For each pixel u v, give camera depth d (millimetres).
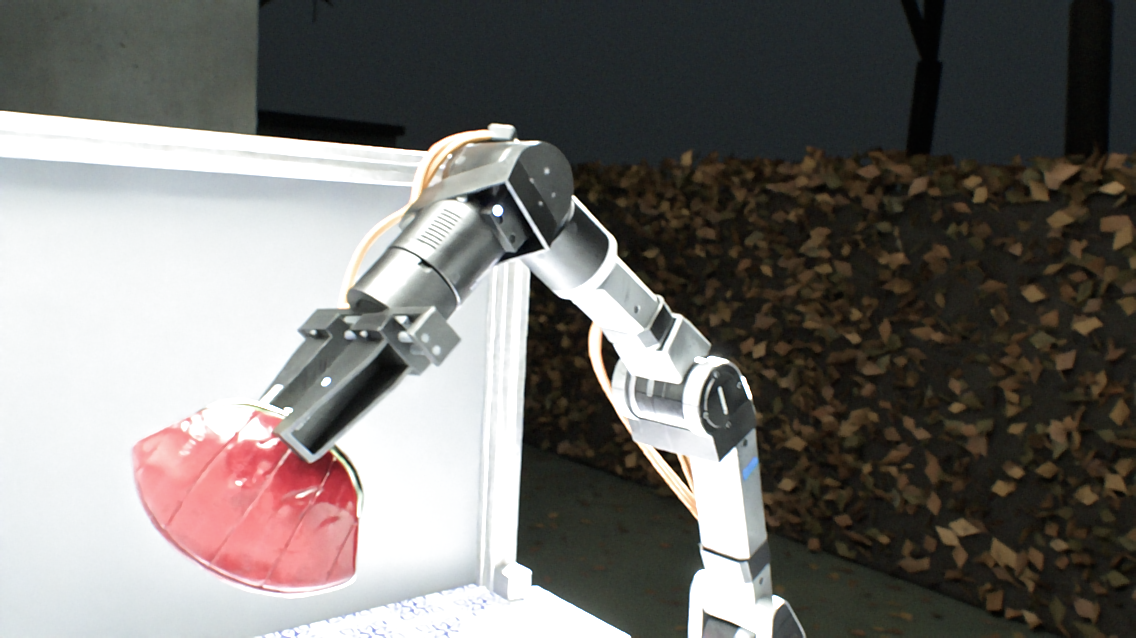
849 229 3572
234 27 4456
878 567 3515
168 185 1026
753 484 838
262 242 1099
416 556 1282
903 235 3401
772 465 3814
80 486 1002
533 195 600
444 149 634
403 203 1211
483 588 1334
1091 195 2941
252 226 1089
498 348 1293
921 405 3361
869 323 3515
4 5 3866
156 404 1043
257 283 1100
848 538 3605
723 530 849
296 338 1138
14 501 964
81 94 4080
